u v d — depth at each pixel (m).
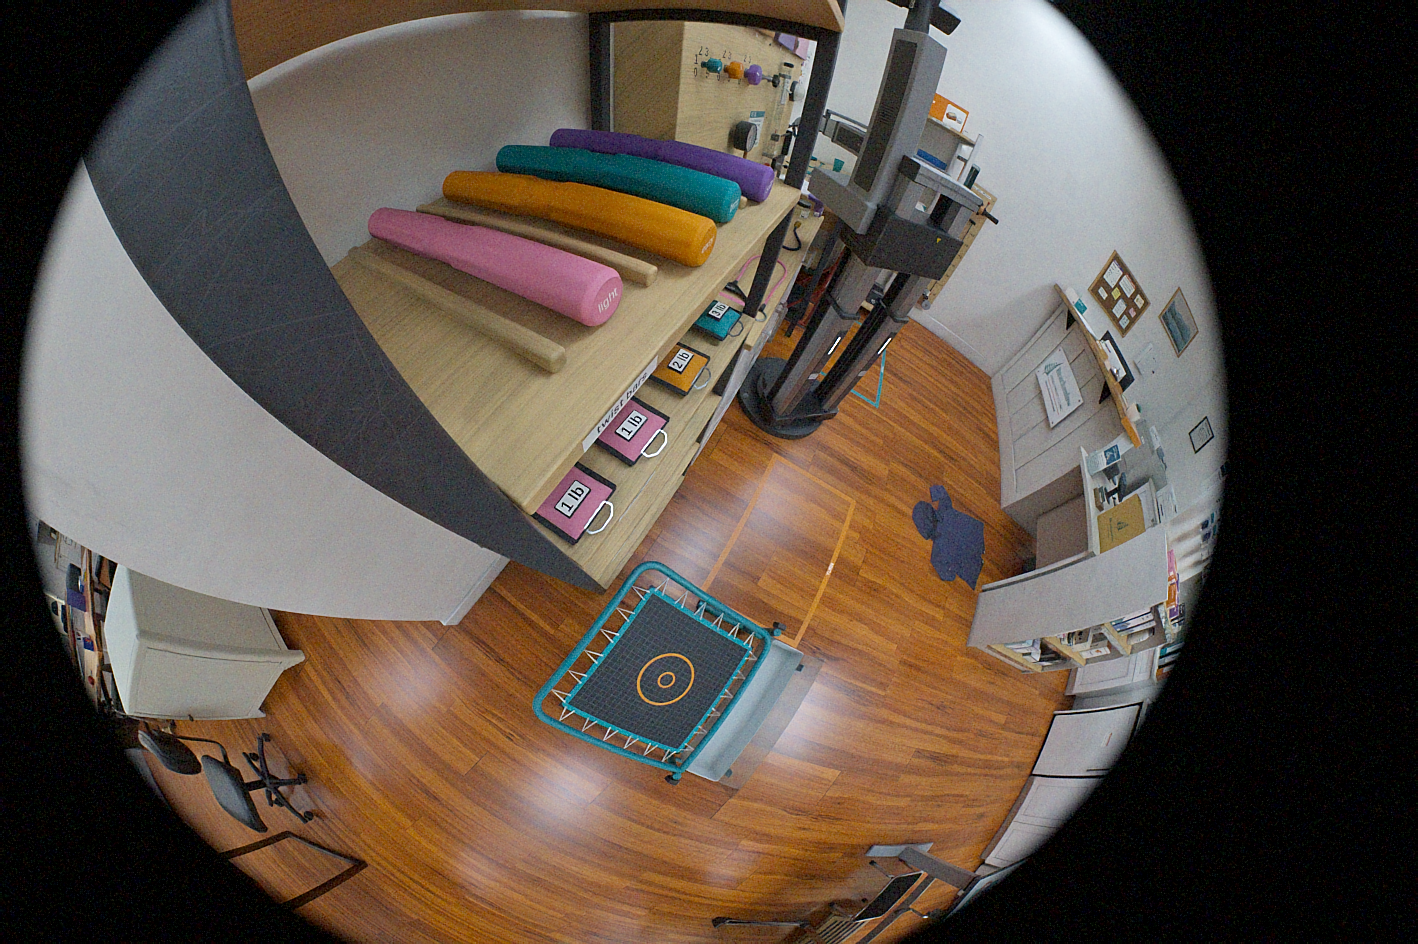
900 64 0.279
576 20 0.263
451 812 0.581
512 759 0.775
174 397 0.141
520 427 0.160
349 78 0.141
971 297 1.575
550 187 0.237
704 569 1.195
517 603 1.115
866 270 0.731
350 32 0.089
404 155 0.262
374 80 0.164
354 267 0.252
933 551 1.153
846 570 1.160
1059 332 0.974
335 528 0.435
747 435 1.499
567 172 0.297
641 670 0.687
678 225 0.202
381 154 0.238
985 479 1.337
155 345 0.104
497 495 0.124
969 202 0.467
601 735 0.855
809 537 1.246
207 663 0.344
